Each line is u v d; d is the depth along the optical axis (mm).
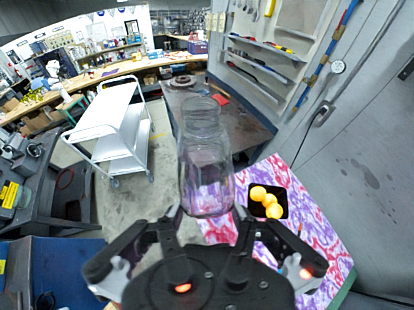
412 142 176
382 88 221
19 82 1982
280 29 422
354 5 160
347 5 186
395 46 139
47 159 602
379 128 268
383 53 177
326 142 497
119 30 3660
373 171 316
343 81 334
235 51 700
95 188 1225
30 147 490
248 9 470
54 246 385
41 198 747
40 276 226
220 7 692
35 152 528
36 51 1261
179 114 822
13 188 351
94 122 772
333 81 370
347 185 435
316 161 579
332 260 334
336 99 379
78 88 1325
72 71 2173
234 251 56
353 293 286
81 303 320
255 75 728
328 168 519
